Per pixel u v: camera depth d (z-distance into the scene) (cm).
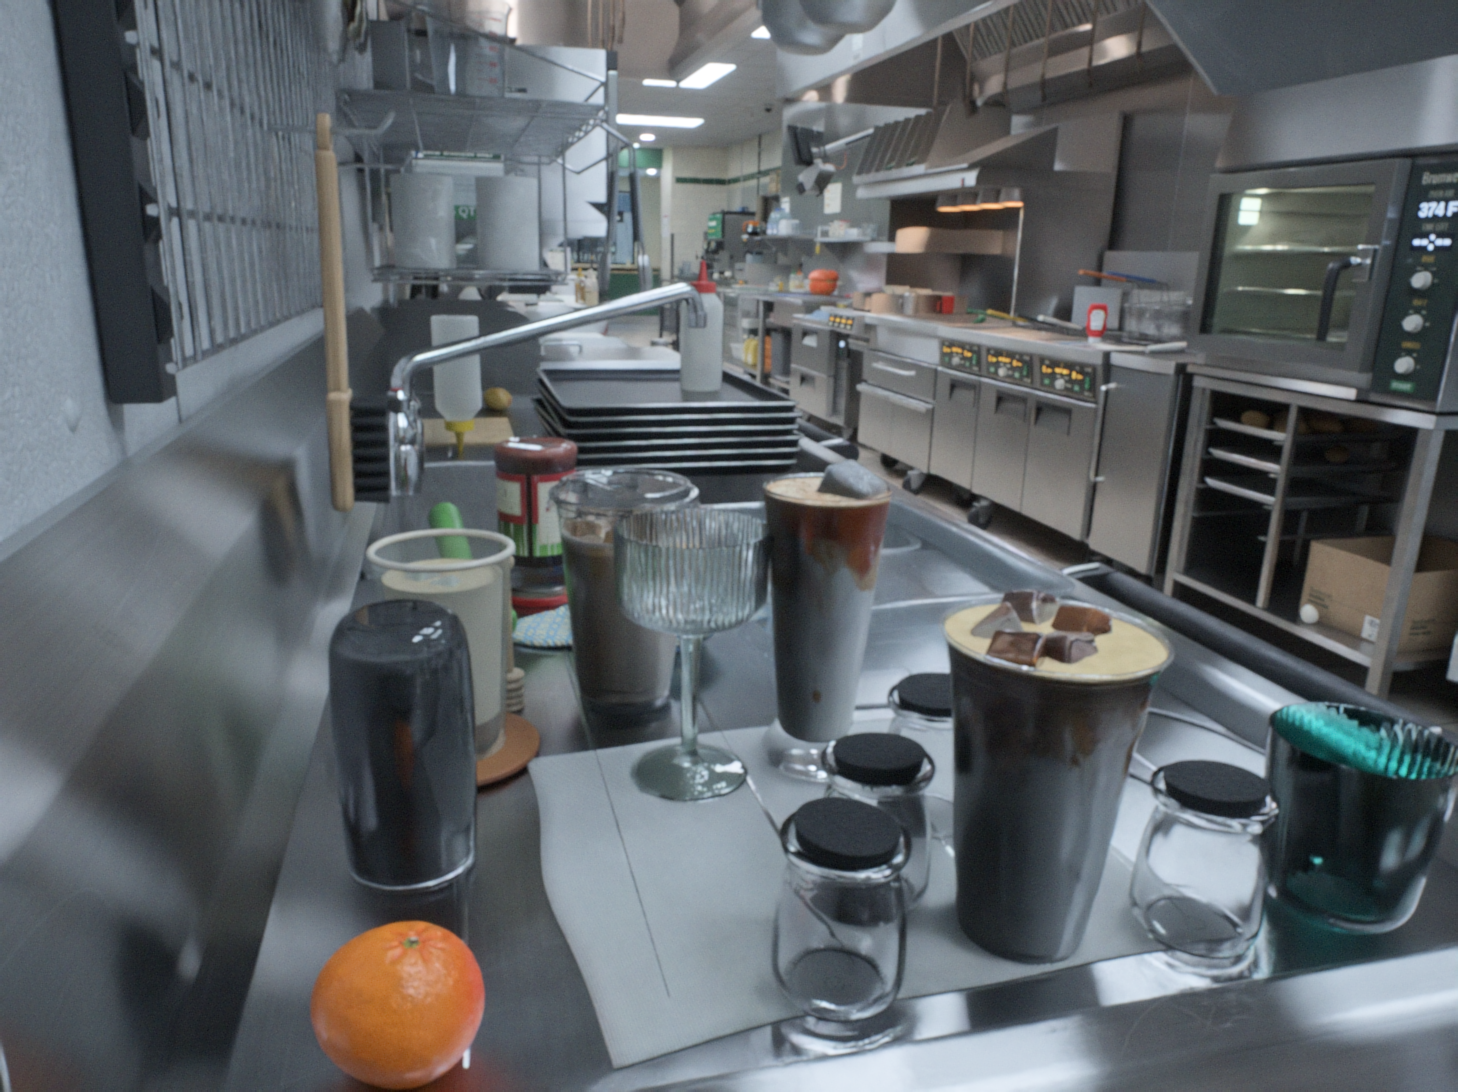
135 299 51.6
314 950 46.4
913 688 56.3
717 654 81.8
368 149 194.2
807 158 710.1
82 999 31.5
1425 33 332.8
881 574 103.4
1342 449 332.4
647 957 46.2
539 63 284.8
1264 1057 38.1
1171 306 405.8
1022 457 436.9
